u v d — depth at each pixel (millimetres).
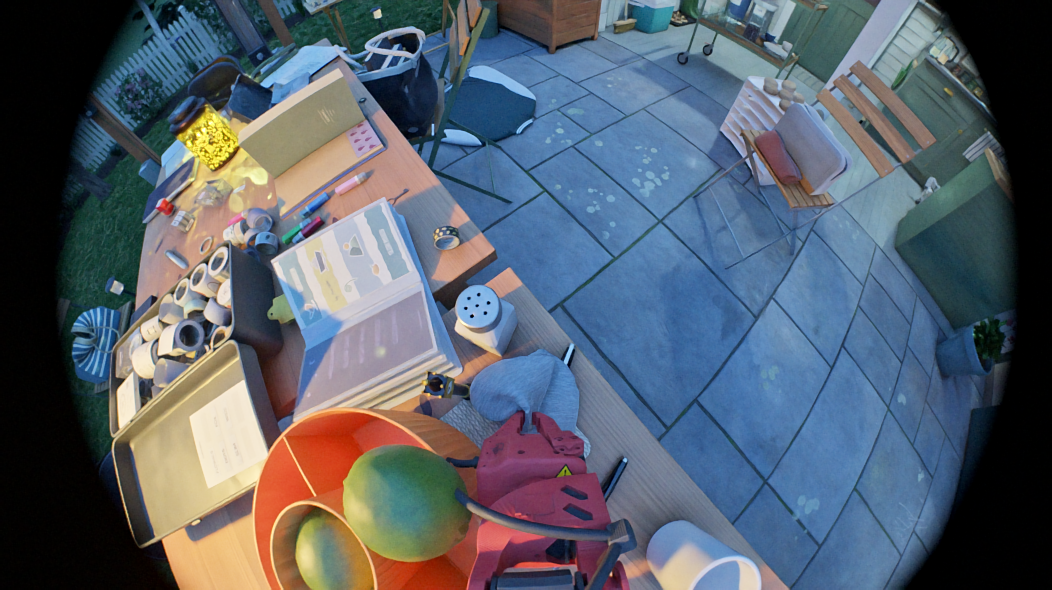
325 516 127
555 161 1434
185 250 393
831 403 889
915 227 1085
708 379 979
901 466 705
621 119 1594
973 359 645
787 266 1172
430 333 301
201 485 190
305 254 315
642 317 1089
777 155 815
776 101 1133
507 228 1266
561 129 1542
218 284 289
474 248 377
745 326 1058
